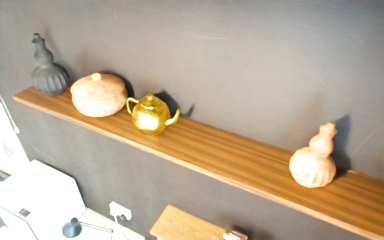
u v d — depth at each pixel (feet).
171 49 3.566
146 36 3.634
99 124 3.940
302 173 2.931
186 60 3.554
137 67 4.018
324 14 2.559
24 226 7.452
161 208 6.022
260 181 3.158
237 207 4.769
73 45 4.390
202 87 3.677
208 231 5.283
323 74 2.864
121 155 5.565
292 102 3.200
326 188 3.099
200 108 3.900
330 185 3.135
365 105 2.843
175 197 5.510
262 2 2.748
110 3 3.605
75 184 7.141
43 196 6.592
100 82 3.832
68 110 4.201
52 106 4.277
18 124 7.007
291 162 3.074
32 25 4.581
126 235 7.328
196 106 3.913
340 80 2.820
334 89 2.898
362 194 3.043
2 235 7.245
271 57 3.017
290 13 2.687
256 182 3.145
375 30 2.447
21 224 7.498
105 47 4.090
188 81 3.730
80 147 6.173
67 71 4.840
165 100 4.130
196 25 3.216
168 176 5.211
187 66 3.600
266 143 3.707
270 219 4.543
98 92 3.729
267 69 3.116
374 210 2.878
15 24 4.776
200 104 3.858
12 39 5.065
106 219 7.698
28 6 4.366
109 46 4.042
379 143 2.997
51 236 6.920
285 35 2.822
